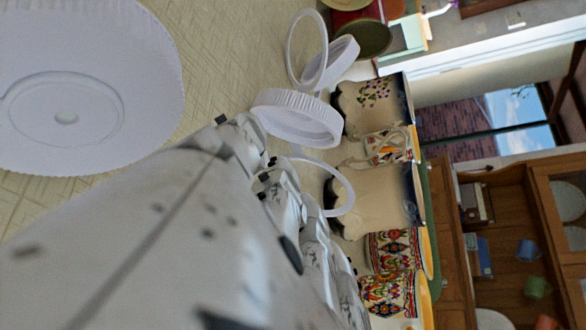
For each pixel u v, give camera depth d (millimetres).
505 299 2098
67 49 97
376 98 486
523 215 2266
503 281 2145
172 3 234
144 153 141
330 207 409
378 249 532
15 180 133
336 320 60
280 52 384
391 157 433
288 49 384
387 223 402
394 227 408
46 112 107
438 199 2107
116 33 98
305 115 257
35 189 139
